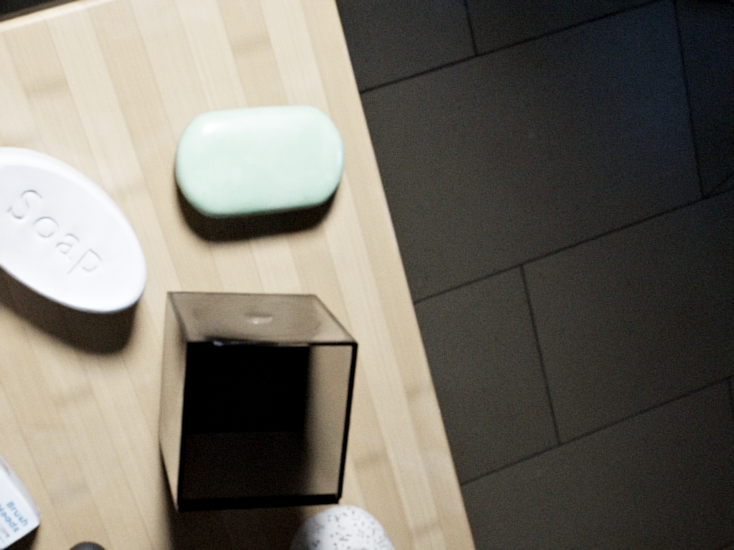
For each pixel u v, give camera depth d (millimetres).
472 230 1428
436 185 1395
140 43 468
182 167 471
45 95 462
